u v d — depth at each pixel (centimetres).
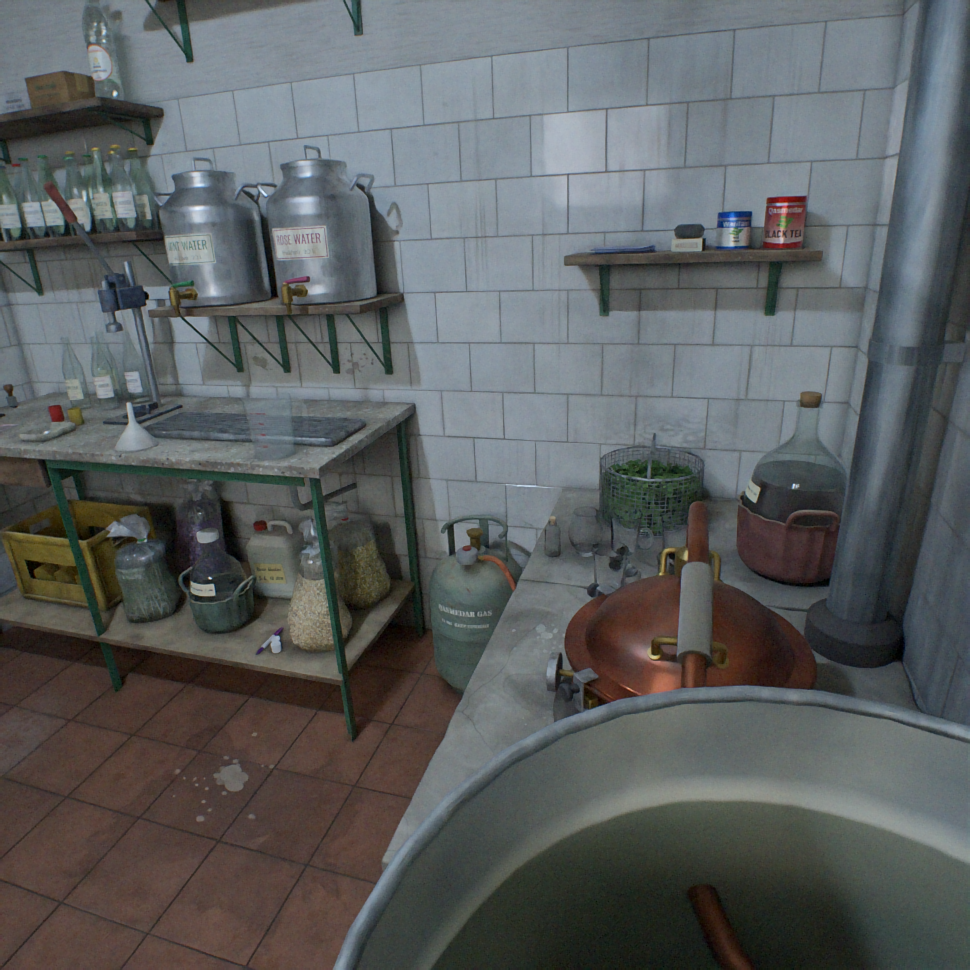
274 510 245.1
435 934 34.3
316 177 171.2
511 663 125.8
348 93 183.1
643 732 41.2
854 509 114.4
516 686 119.4
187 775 181.5
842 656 119.9
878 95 148.8
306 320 212.7
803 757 41.6
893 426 105.9
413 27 172.0
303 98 187.1
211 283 186.0
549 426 202.1
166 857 156.8
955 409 105.0
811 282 167.2
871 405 107.7
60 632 213.7
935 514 110.5
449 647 198.8
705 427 188.6
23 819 168.3
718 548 165.4
